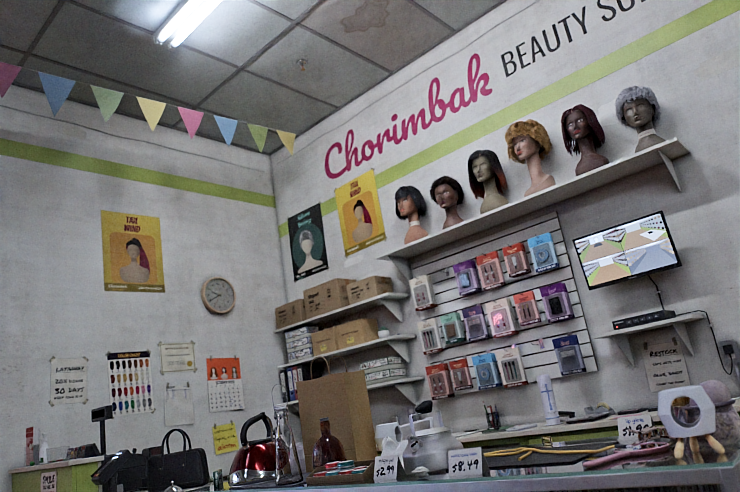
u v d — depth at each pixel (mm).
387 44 4050
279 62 4069
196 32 3626
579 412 3189
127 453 2557
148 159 4414
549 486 1128
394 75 4422
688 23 2998
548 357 3325
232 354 4443
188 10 3299
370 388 4037
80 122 4082
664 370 2910
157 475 2537
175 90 4190
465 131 3912
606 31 3303
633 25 3198
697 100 2934
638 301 3036
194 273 4412
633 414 2777
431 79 4165
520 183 3588
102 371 3671
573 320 3246
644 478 1011
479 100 3861
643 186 3078
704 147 2890
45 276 3587
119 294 3914
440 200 3698
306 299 4503
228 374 4359
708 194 2857
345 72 4313
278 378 4701
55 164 3852
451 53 4064
